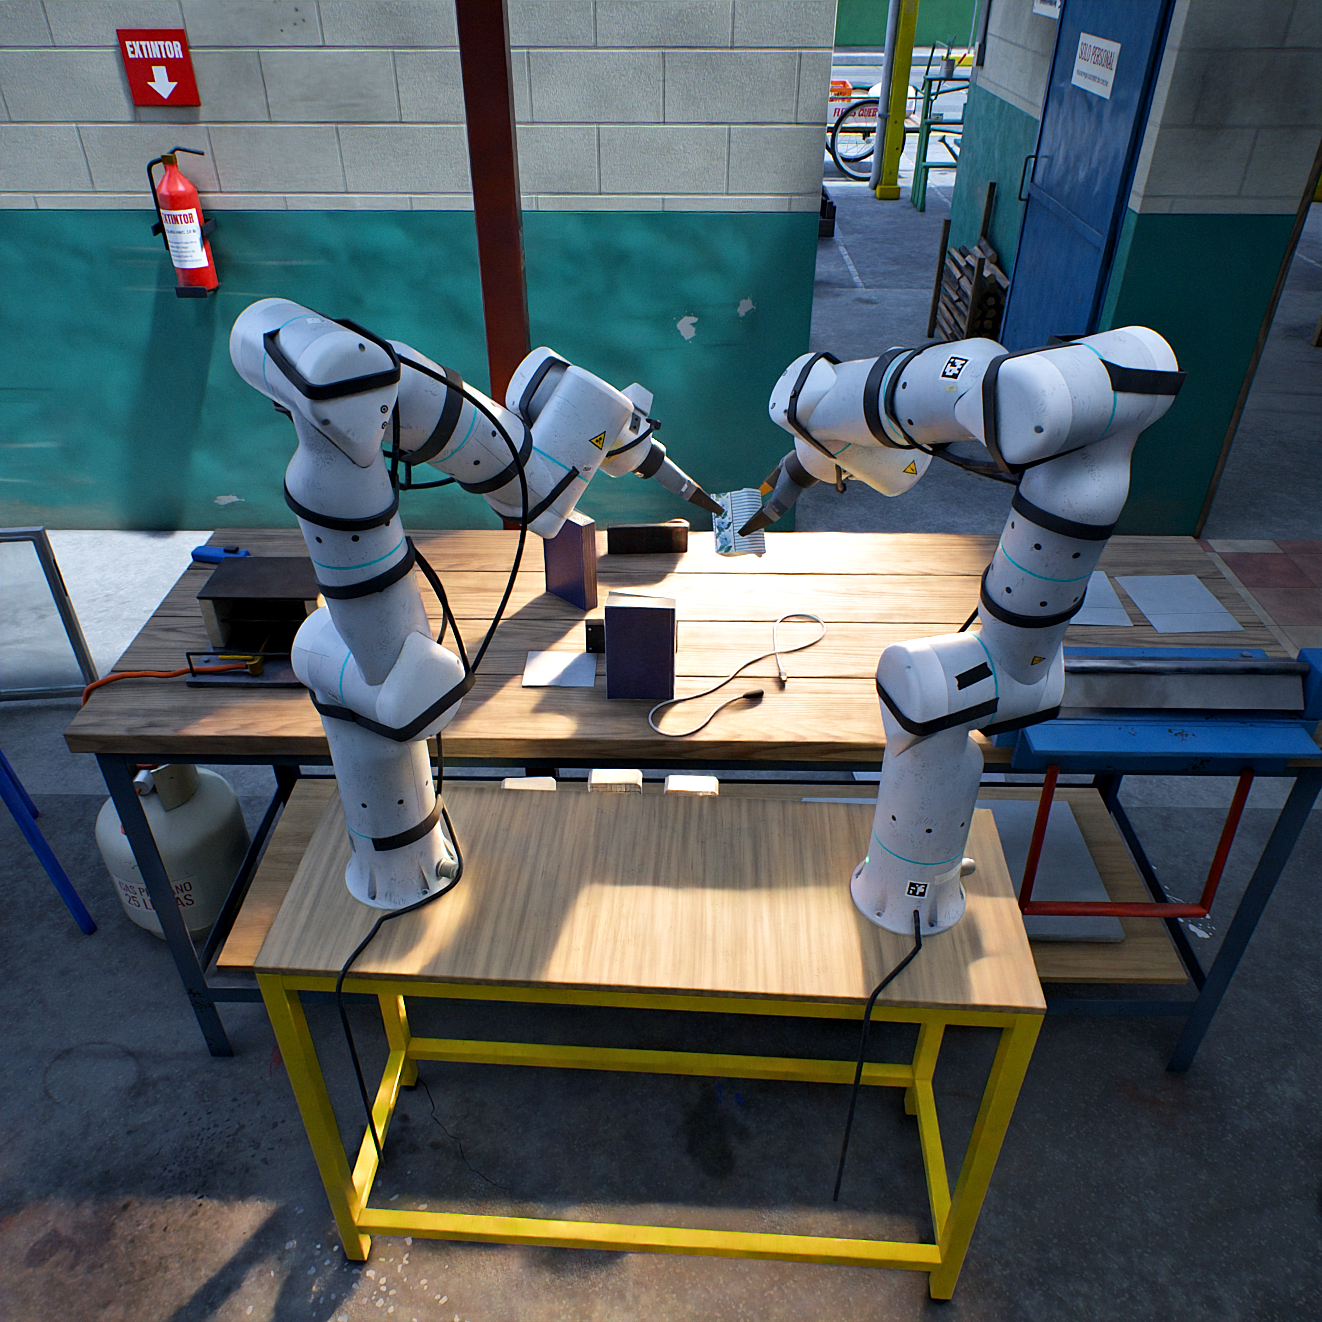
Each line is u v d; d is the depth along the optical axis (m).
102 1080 2.186
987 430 1.036
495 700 1.772
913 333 6.034
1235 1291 1.849
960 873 1.516
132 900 2.372
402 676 1.247
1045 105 4.172
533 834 1.630
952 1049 2.240
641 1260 1.892
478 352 3.695
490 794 1.703
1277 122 3.238
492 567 2.131
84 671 3.134
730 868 1.571
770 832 1.632
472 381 3.755
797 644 1.906
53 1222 1.950
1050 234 4.118
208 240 3.429
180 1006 2.332
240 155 3.349
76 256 3.535
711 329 3.634
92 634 3.530
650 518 4.050
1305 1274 1.871
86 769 2.976
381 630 1.213
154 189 3.327
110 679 1.796
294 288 3.582
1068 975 2.100
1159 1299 1.838
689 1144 2.069
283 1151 2.060
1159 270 3.494
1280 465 4.596
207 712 1.747
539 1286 1.857
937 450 1.190
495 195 2.012
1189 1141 2.073
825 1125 2.101
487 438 1.257
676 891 1.535
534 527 1.385
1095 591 2.051
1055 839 2.381
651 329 3.638
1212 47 3.129
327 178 3.383
